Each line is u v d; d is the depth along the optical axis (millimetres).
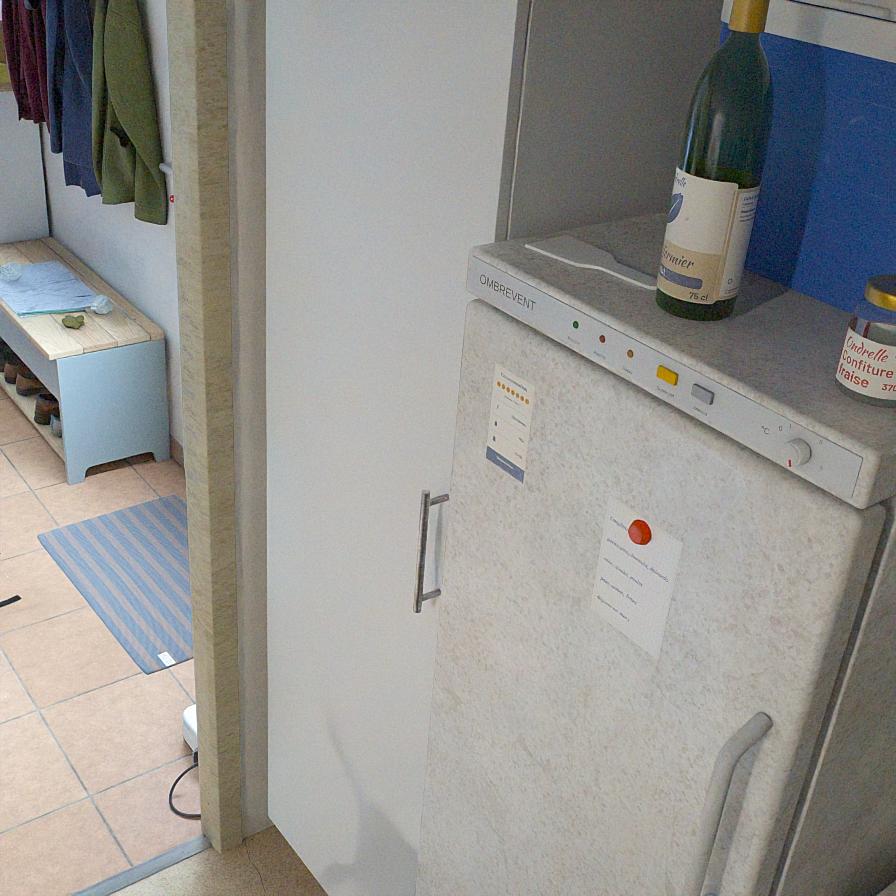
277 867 2422
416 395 1568
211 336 1866
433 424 1552
